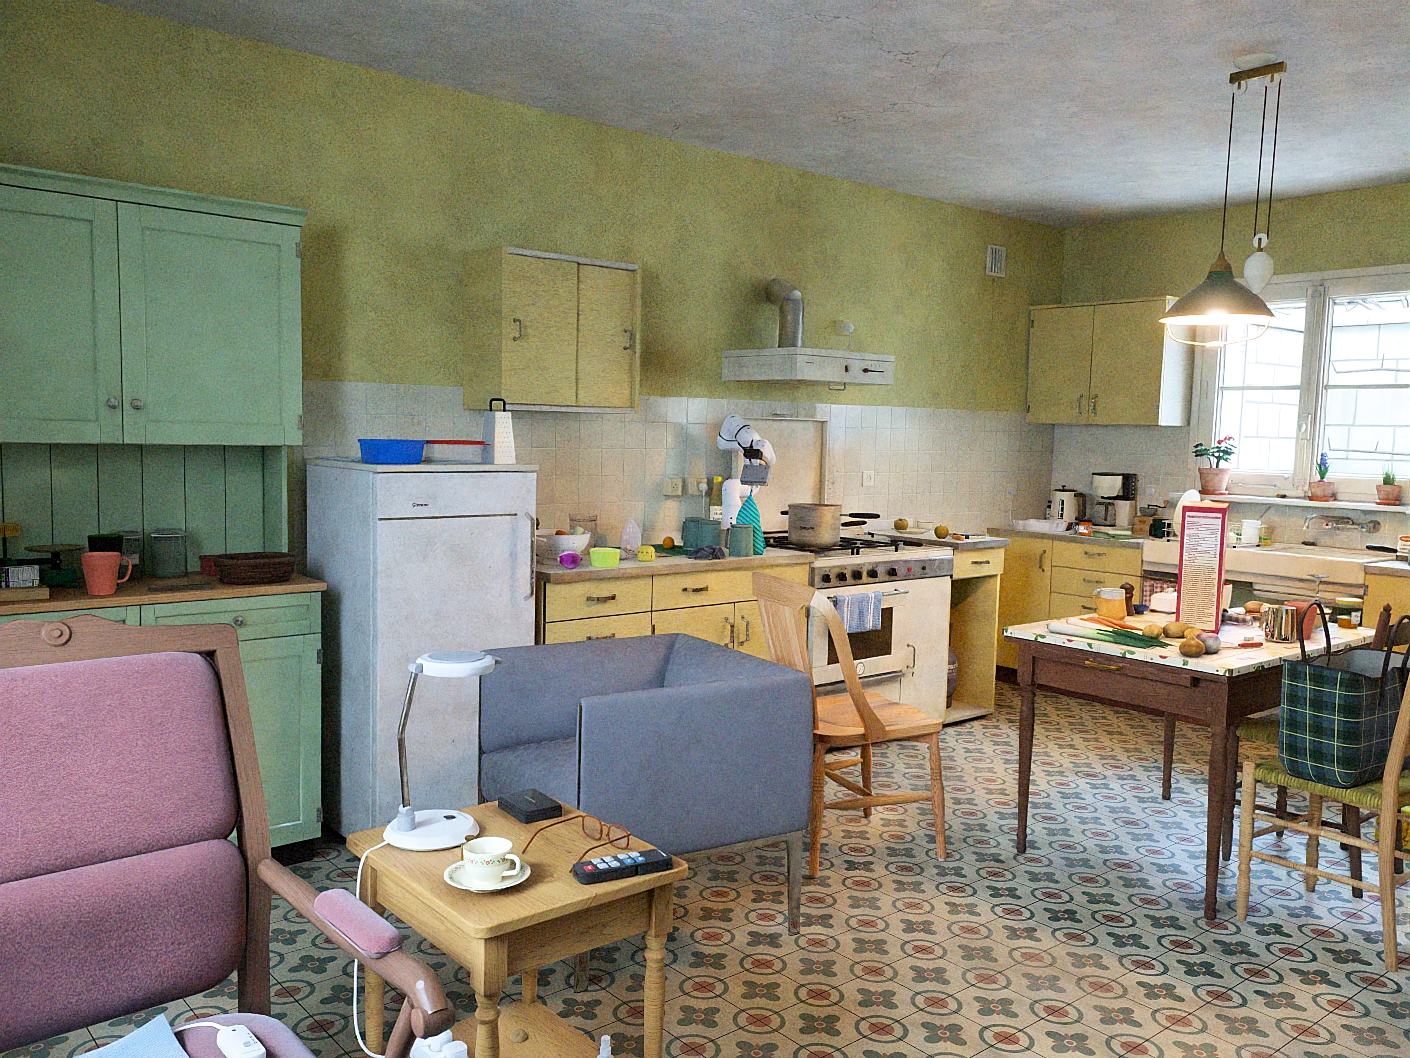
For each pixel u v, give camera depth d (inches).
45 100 130.61
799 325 199.55
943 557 203.88
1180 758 196.74
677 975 114.54
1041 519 263.87
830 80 153.66
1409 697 117.90
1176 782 183.04
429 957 117.25
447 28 137.49
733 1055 100.44
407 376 160.78
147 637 74.95
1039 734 209.60
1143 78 150.55
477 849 75.74
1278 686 137.81
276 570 135.37
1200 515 144.69
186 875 70.53
